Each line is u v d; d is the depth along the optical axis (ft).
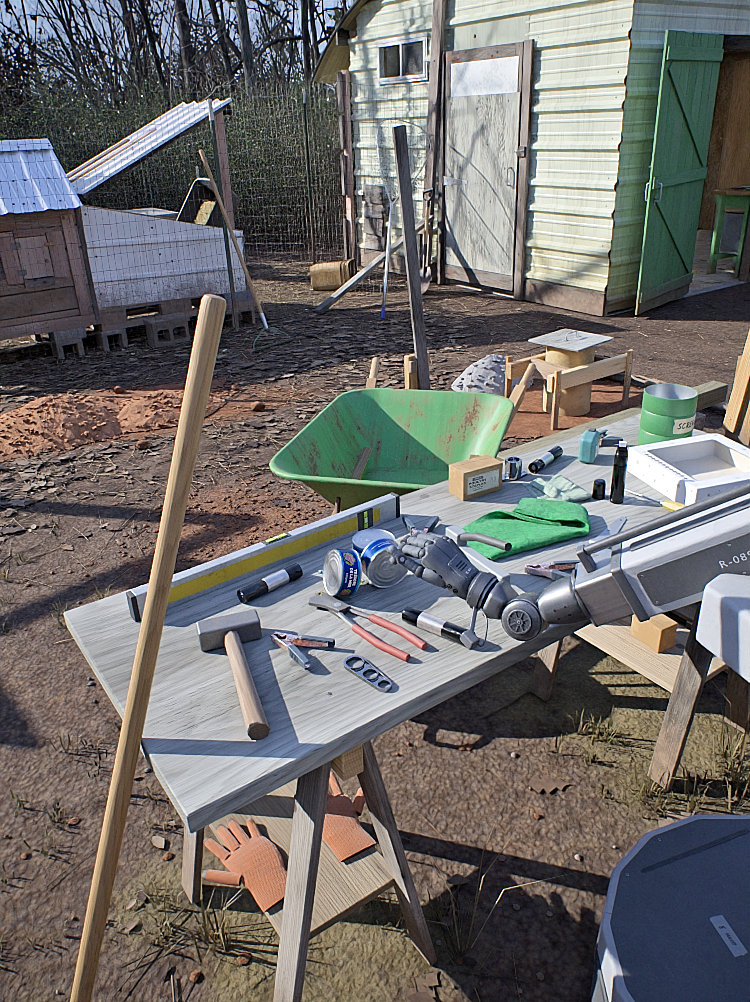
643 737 7.003
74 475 12.698
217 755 3.555
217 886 5.797
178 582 4.627
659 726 7.123
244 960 5.254
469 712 7.384
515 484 6.030
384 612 4.535
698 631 3.446
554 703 7.452
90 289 19.154
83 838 6.231
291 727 3.702
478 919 5.248
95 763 6.914
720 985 4.194
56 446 13.860
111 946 5.403
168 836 6.221
